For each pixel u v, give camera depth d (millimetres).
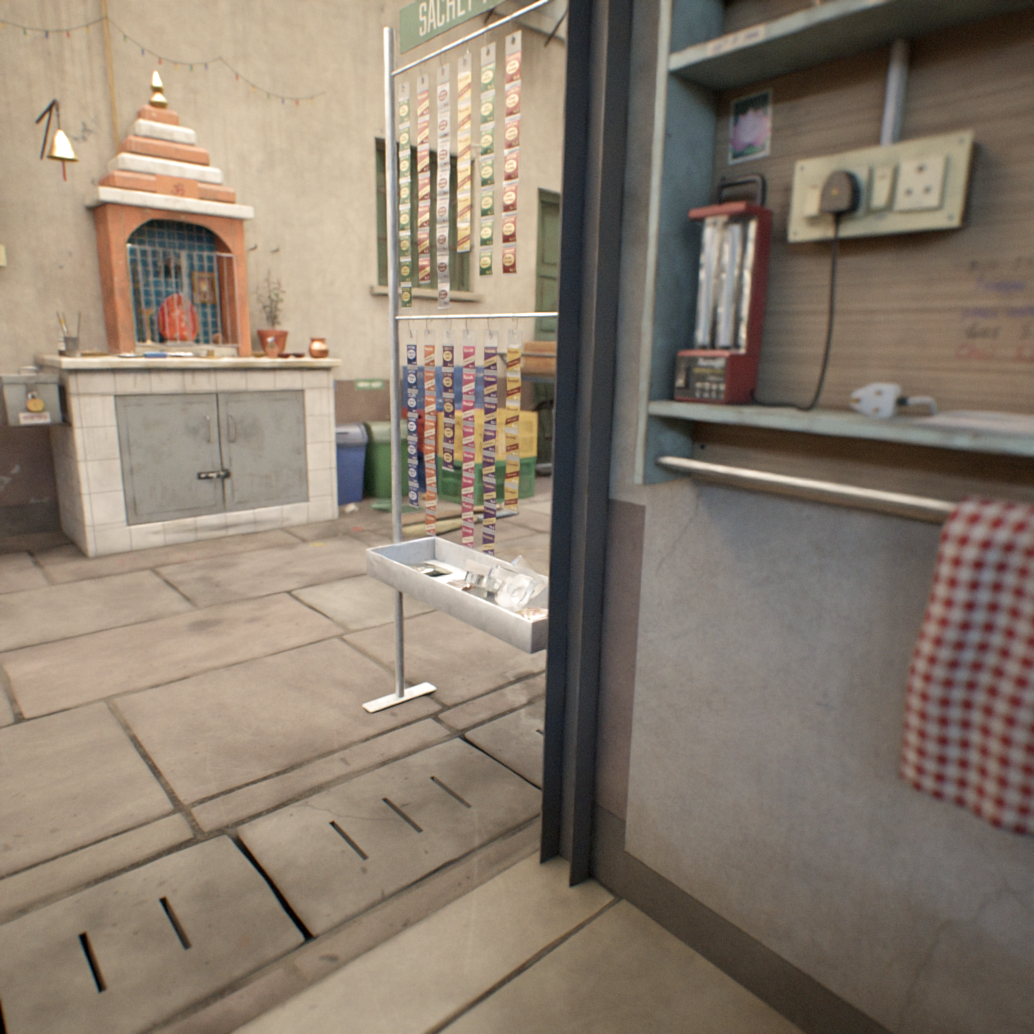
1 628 2524
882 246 855
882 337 869
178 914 1292
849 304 892
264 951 1218
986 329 787
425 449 1817
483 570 1745
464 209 1583
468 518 1722
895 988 973
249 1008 1113
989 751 743
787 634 1024
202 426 3567
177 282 3920
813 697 1007
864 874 985
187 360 3419
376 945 1237
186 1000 1125
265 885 1366
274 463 3845
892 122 812
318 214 4397
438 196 1648
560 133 5517
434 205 5029
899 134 825
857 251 877
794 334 950
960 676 753
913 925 943
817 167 858
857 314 887
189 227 3909
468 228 1582
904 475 871
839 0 748
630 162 1119
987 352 789
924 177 770
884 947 977
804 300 934
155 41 3677
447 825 1545
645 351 995
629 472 1203
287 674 2227
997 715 733
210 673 2223
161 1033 1070
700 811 1185
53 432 3607
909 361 850
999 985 873
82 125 3541
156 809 1577
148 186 3537
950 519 740
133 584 3005
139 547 3475
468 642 2494
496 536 3871
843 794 993
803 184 873
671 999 1143
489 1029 1087
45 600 2801
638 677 1249
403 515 4290
